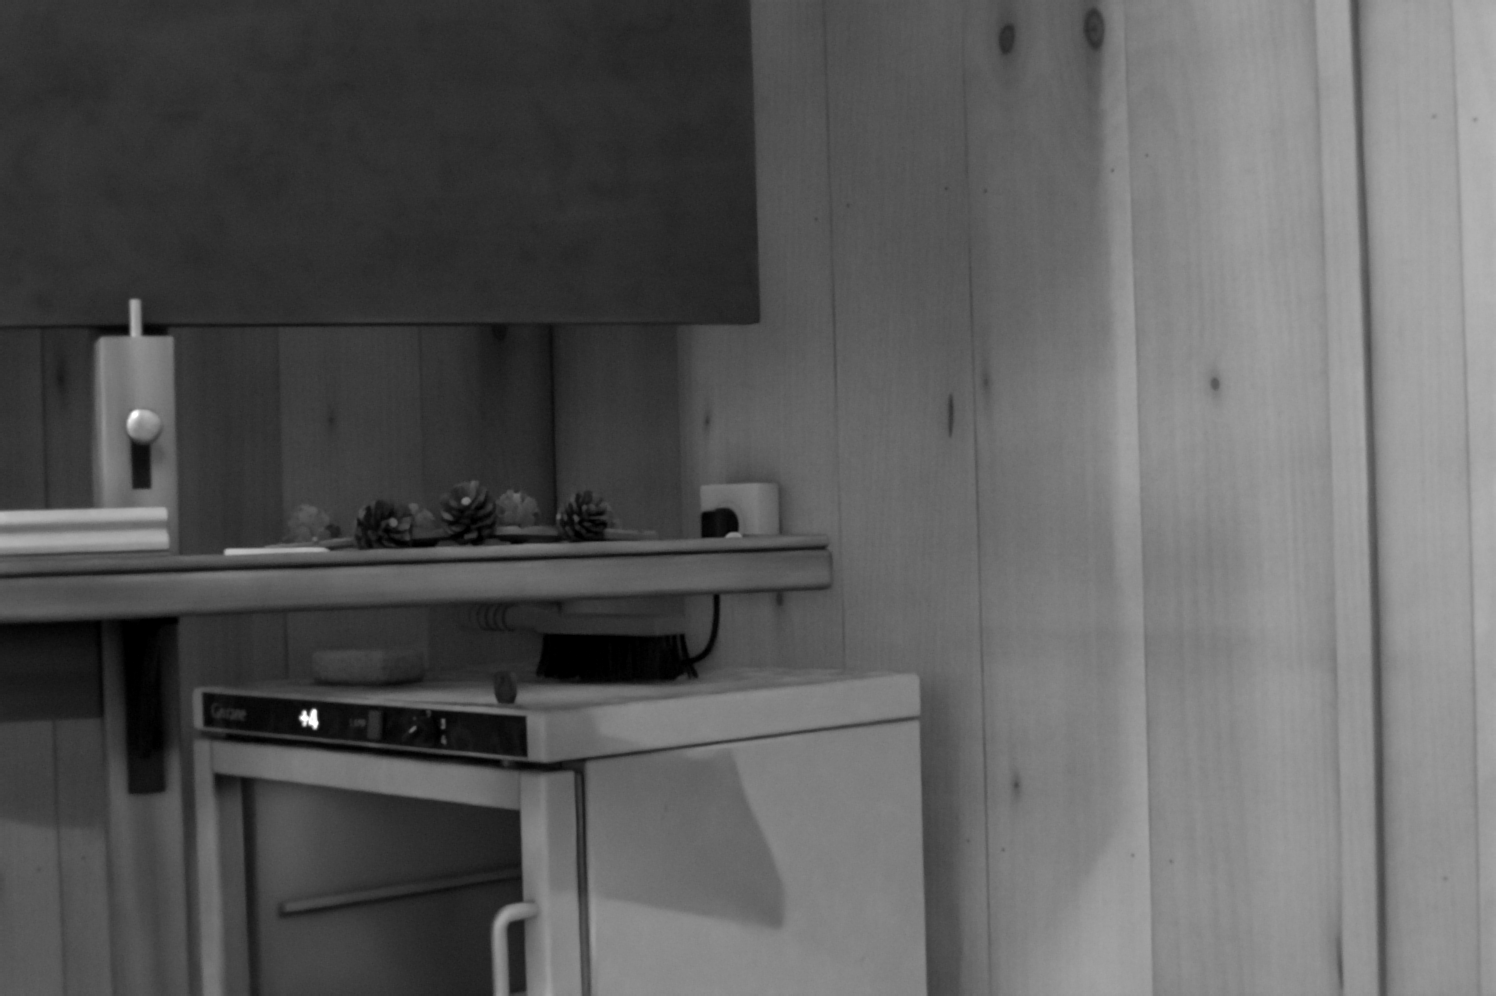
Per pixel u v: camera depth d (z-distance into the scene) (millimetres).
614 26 1666
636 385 2590
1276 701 2004
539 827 1897
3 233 1526
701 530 2426
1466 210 1863
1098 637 2140
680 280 1680
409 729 2025
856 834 2140
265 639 2426
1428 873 1900
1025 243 2192
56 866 2259
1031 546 2195
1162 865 2093
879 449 2330
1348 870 1939
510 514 1591
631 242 1668
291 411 2454
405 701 2039
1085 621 2151
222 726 2245
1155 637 2094
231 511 2401
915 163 2287
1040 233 2179
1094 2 2126
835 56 2361
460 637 2598
